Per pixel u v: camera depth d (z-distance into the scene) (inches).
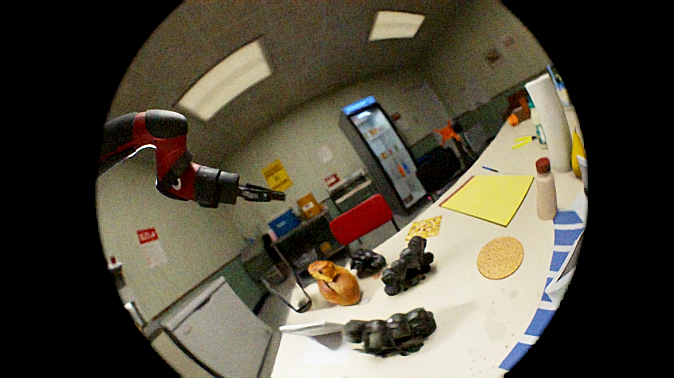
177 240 40.27
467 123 107.99
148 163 31.45
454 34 51.82
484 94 70.53
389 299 9.82
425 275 9.93
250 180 98.78
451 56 73.29
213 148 76.51
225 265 65.04
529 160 8.40
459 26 40.84
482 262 6.60
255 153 99.28
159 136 4.26
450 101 111.39
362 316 9.40
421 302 7.71
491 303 3.73
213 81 37.09
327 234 103.16
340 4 30.28
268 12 22.53
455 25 42.93
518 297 2.34
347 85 105.79
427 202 87.47
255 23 24.75
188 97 32.65
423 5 30.87
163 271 23.47
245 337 27.69
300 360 6.26
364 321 5.85
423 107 118.20
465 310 4.78
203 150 69.68
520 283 2.86
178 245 39.54
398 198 82.42
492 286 4.60
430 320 5.19
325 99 104.14
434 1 24.73
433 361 2.99
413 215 84.61
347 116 80.53
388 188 87.36
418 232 16.11
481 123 91.81
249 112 74.02
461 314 4.74
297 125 102.19
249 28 25.51
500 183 11.13
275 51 44.78
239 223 97.44
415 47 80.13
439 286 7.96
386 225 96.17
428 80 113.37
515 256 4.43
